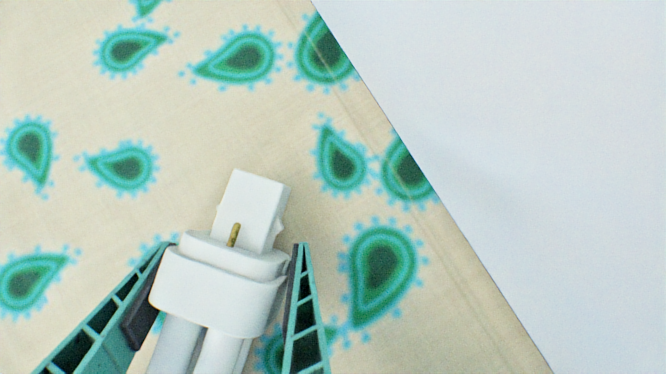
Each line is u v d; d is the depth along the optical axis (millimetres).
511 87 57
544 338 104
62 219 128
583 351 85
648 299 54
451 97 77
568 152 53
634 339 63
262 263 91
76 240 127
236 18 138
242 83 134
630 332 63
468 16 57
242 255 90
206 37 137
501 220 87
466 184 95
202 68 135
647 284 53
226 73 135
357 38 112
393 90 107
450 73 72
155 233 126
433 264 120
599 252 59
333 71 133
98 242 126
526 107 56
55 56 139
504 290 113
